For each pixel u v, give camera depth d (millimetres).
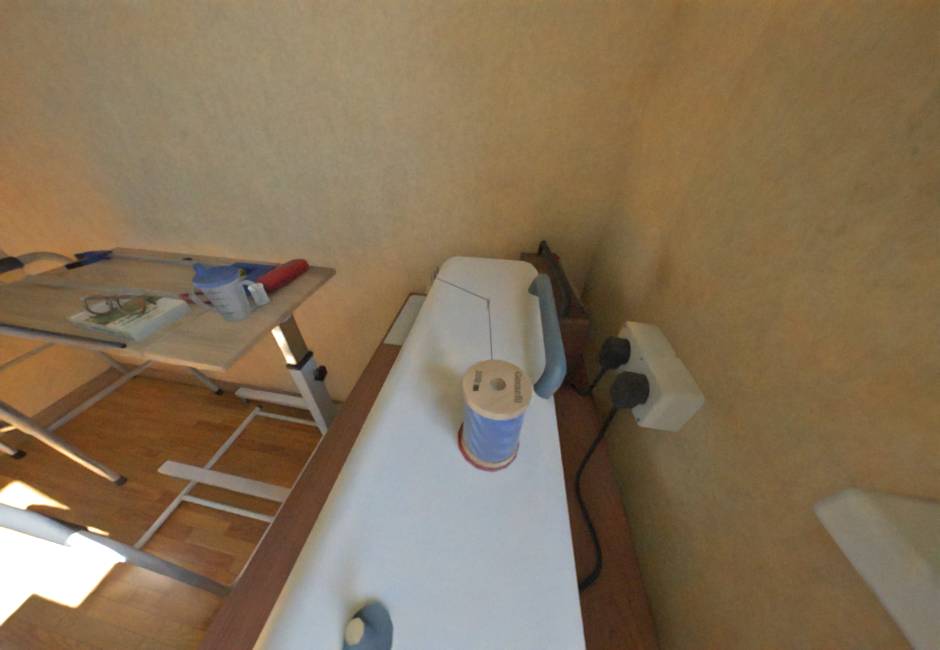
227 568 878
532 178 599
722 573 243
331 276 790
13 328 562
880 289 165
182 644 752
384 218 718
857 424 168
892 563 96
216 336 558
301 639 89
